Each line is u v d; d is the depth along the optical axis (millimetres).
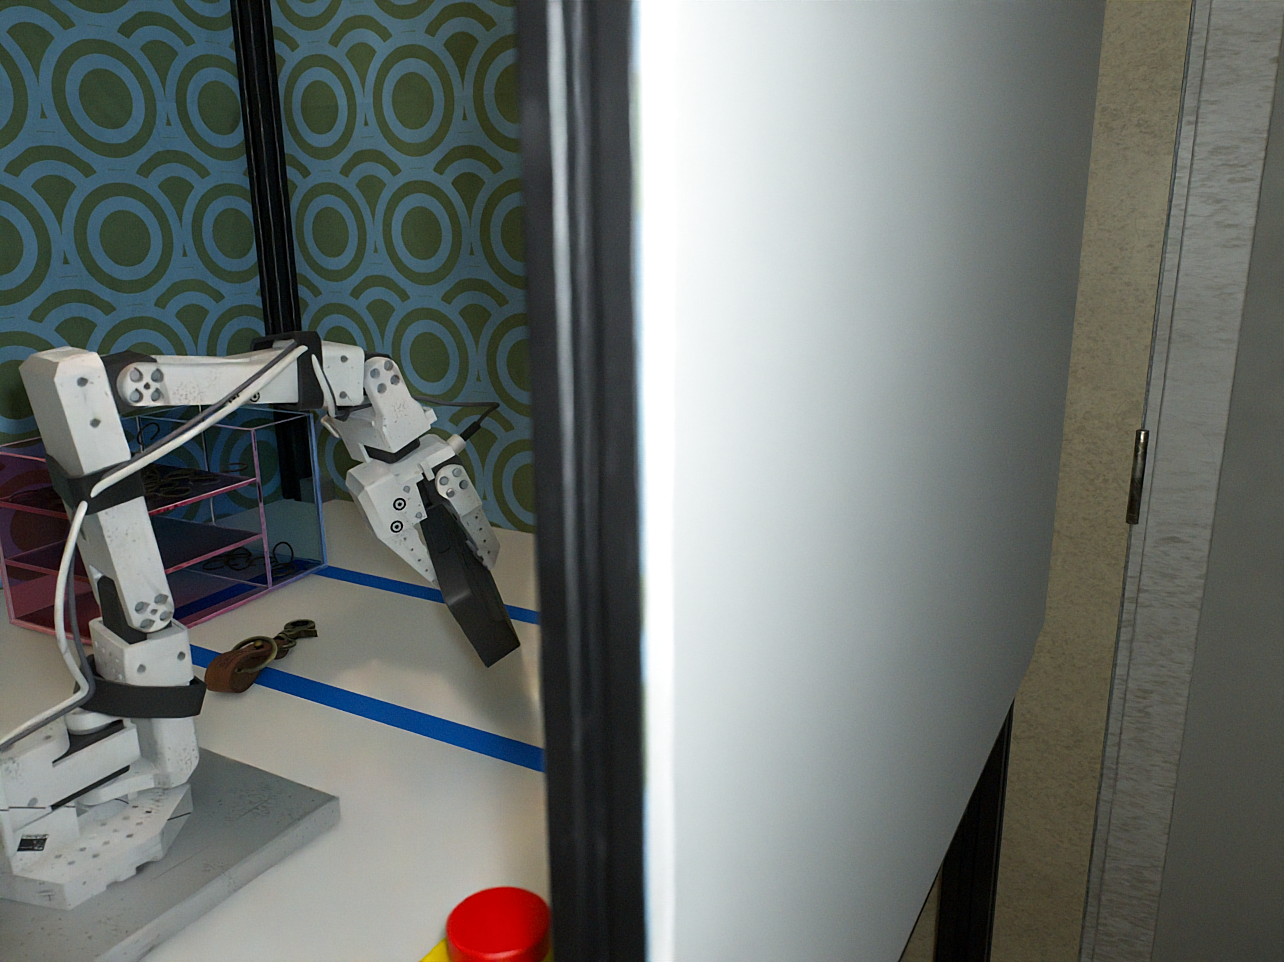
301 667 785
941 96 370
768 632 279
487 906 399
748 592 263
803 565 298
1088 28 666
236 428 898
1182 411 926
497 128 995
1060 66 588
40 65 925
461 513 662
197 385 523
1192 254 894
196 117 1068
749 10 223
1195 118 881
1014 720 1083
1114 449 975
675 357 212
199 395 525
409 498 643
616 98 201
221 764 623
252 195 1135
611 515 225
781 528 279
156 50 1020
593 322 224
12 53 903
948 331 423
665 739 232
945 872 891
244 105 1110
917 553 422
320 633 846
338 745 672
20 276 931
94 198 983
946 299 413
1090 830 1074
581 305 224
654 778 237
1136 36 888
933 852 534
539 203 215
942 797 537
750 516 258
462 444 665
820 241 279
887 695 406
